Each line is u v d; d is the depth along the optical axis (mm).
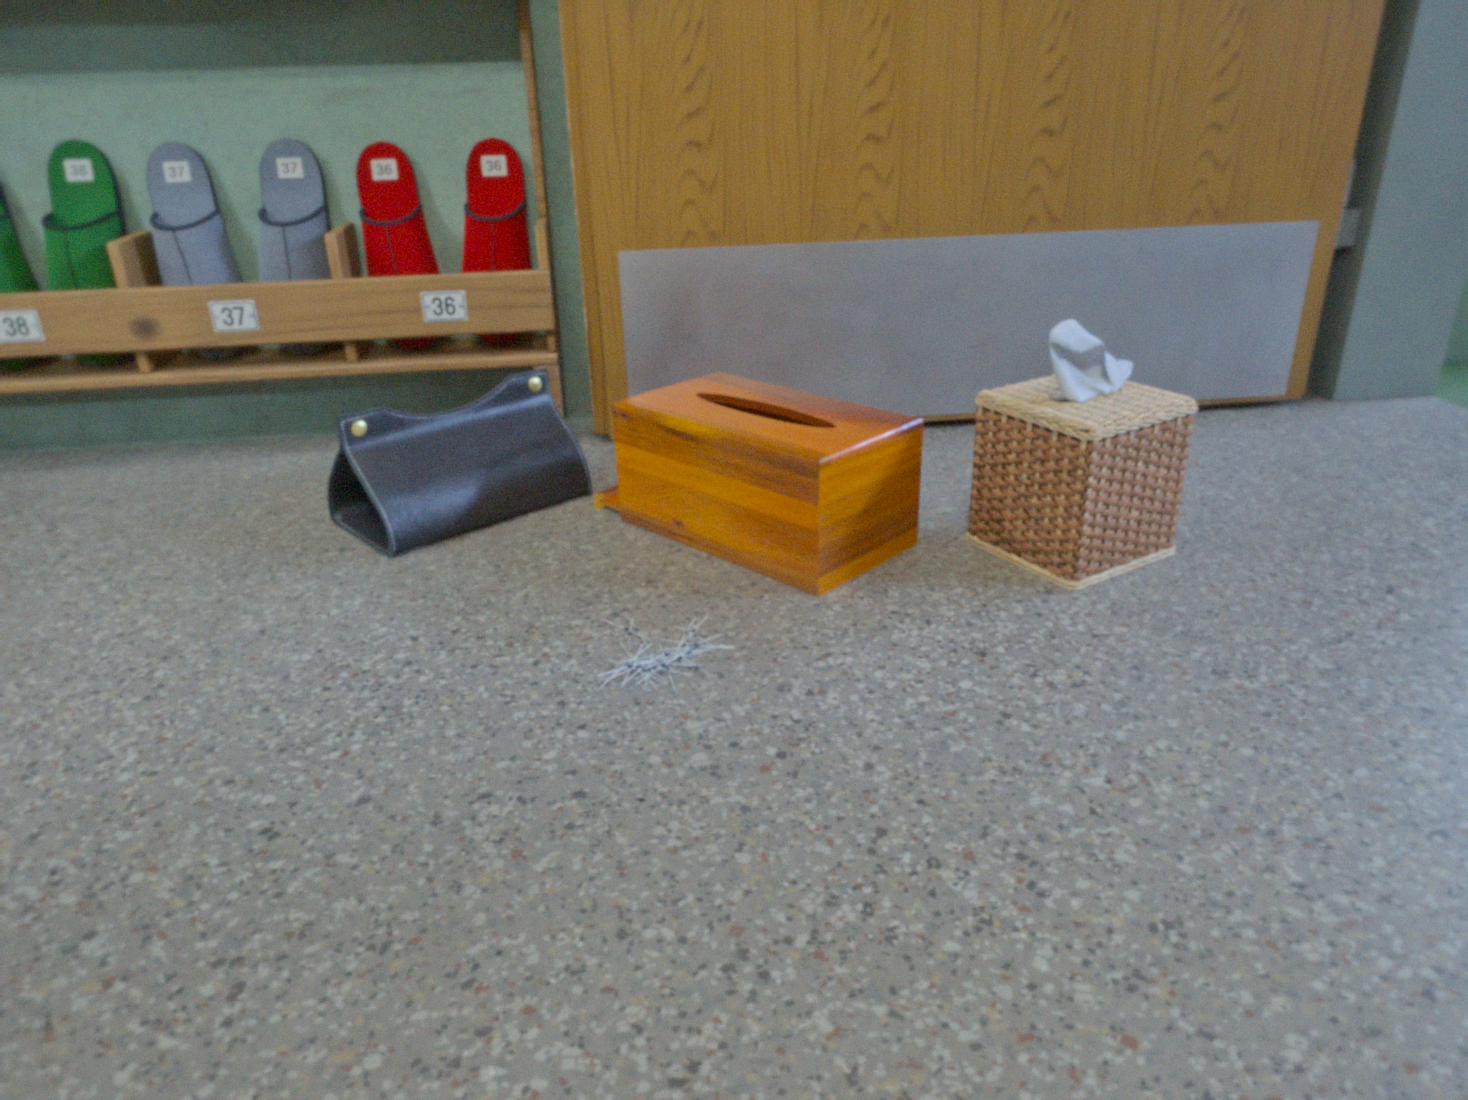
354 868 635
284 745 754
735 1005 535
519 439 1136
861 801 680
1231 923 576
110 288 1238
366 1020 532
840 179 1220
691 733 754
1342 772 694
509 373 1400
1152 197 1267
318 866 637
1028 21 1172
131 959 573
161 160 1239
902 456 977
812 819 665
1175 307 1326
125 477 1276
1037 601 923
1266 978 541
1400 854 622
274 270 1249
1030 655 840
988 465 991
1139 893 599
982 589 947
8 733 777
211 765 734
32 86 1205
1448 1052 499
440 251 1327
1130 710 766
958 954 561
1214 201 1277
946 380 1333
